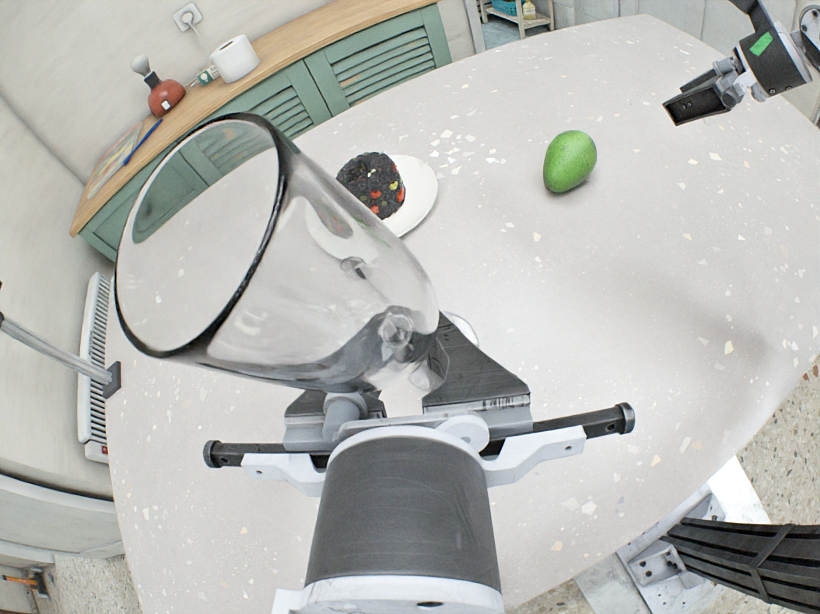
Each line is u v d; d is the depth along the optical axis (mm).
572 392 371
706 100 217
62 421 597
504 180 518
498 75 650
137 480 453
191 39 835
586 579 467
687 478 295
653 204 440
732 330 342
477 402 139
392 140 622
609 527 300
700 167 446
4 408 423
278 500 395
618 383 361
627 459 325
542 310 419
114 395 545
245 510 397
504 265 457
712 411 315
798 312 315
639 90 550
